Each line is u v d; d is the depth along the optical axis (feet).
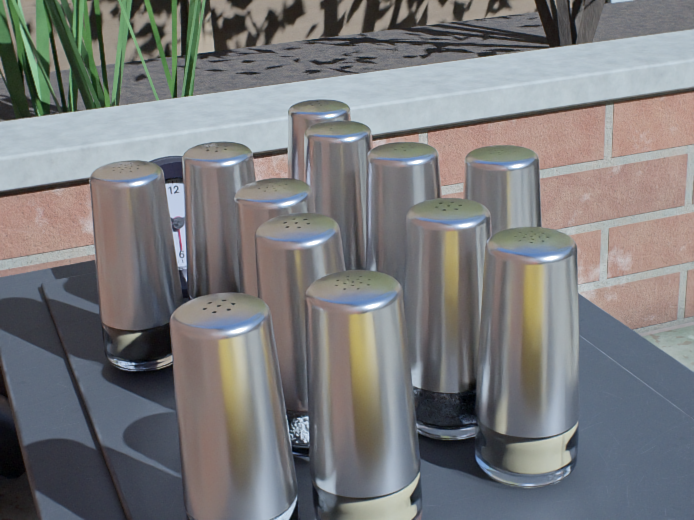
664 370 2.380
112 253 2.333
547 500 1.944
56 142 3.603
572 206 4.295
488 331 1.905
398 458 1.781
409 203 2.338
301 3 7.383
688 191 4.452
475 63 4.299
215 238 2.433
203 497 1.729
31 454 2.200
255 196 2.149
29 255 3.665
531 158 2.281
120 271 2.343
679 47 4.376
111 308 2.384
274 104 3.895
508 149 2.323
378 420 1.745
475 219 1.993
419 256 2.016
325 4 7.442
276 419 1.720
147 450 2.156
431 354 2.060
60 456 2.189
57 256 3.697
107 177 2.299
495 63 4.283
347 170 2.507
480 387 1.958
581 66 4.174
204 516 1.740
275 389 1.712
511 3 7.897
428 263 2.008
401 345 1.743
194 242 2.459
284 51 6.719
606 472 2.012
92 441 2.234
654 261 4.515
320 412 1.766
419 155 2.332
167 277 2.386
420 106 3.898
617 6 7.475
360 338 1.698
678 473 1.998
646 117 4.267
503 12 7.908
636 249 4.465
